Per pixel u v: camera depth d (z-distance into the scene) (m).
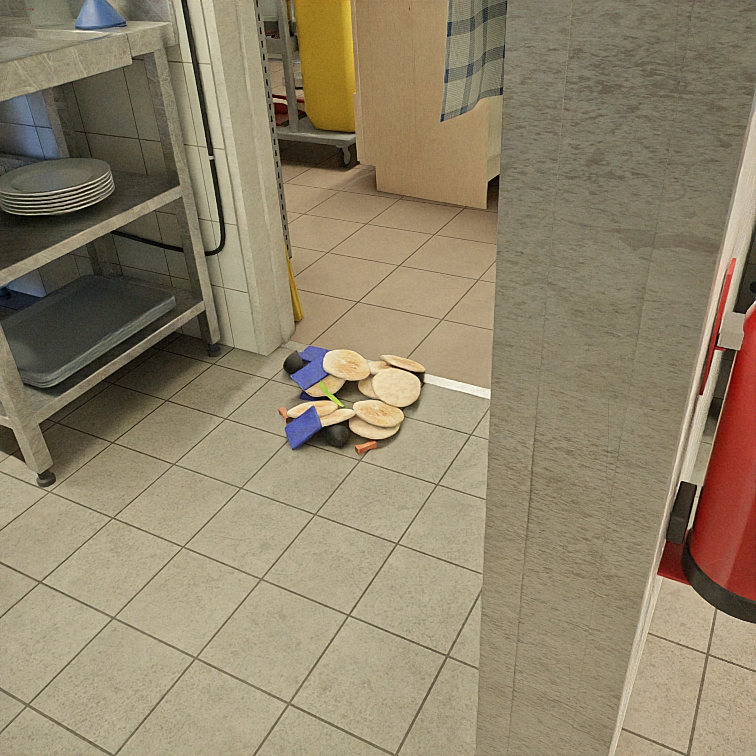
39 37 1.740
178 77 1.810
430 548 1.516
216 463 1.775
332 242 2.849
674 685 1.236
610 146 0.488
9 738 1.215
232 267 2.056
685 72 0.444
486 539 0.733
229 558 1.519
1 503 1.693
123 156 2.036
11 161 2.167
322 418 1.815
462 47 0.613
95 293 2.084
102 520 1.631
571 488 0.651
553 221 0.533
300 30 3.334
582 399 0.598
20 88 1.423
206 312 2.095
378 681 1.268
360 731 1.195
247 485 1.704
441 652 1.310
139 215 1.793
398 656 1.307
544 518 0.685
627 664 0.729
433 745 1.170
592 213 0.516
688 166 0.470
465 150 2.976
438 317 2.318
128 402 2.009
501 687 0.847
